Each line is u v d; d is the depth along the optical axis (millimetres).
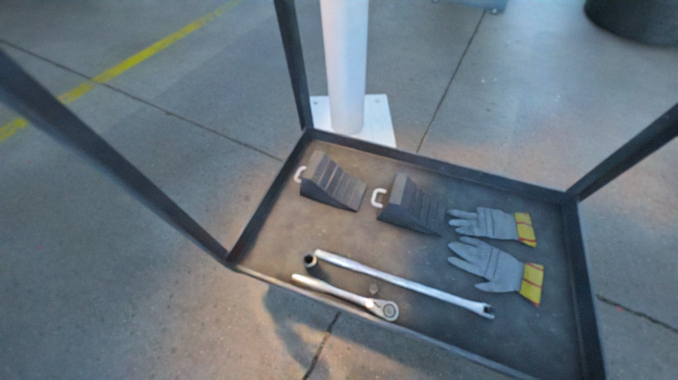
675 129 520
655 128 543
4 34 1701
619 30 1603
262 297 801
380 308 604
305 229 738
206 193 1012
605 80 1388
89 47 1607
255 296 802
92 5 1925
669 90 1334
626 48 1555
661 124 534
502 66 1470
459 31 1692
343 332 747
